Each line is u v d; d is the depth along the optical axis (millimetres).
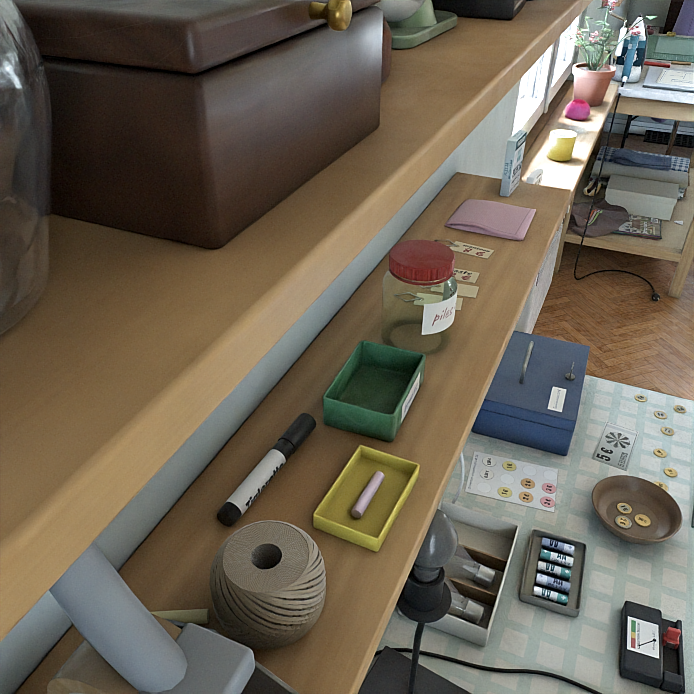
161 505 579
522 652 938
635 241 3165
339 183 279
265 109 234
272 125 241
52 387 168
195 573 537
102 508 152
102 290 207
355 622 503
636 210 3395
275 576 459
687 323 2998
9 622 133
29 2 210
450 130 349
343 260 253
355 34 287
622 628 956
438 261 731
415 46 492
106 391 167
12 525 133
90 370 174
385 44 392
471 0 584
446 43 506
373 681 884
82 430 155
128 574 536
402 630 963
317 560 477
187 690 362
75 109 220
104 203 237
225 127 214
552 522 1125
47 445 151
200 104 201
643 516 1125
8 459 148
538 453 1258
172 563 544
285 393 722
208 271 217
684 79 2864
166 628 390
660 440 1289
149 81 203
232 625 460
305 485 614
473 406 707
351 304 871
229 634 477
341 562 546
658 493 1143
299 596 455
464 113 368
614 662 927
